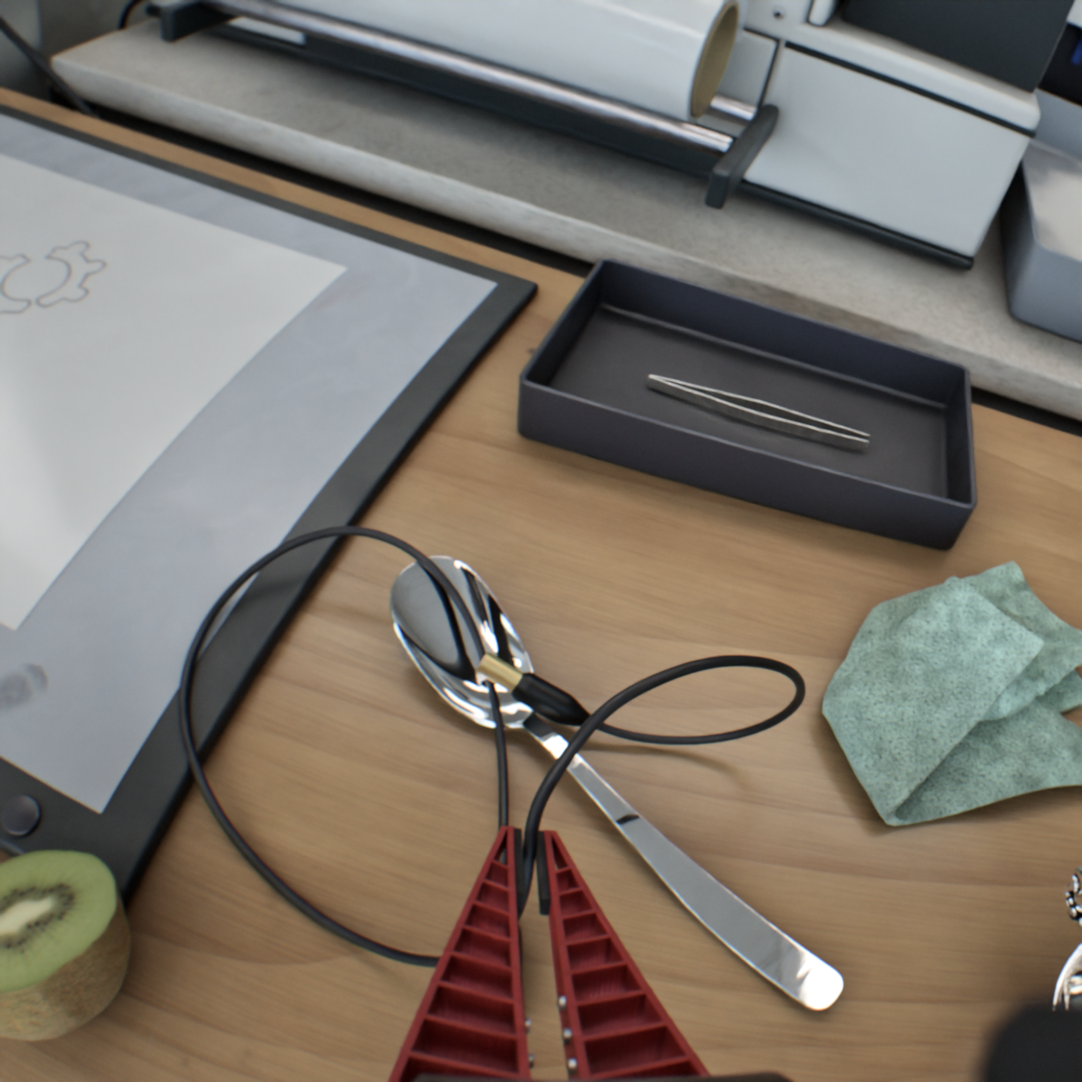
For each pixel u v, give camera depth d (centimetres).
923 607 32.3
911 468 43.3
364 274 36.2
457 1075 8.2
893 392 47.9
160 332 27.2
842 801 27.5
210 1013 13.0
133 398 24.3
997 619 32.7
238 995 13.8
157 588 20.1
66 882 11.5
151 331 27.0
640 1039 10.6
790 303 53.5
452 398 34.0
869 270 59.1
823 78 54.1
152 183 33.3
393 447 29.6
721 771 26.5
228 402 26.9
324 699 21.6
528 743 24.1
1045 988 24.2
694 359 43.1
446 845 20.2
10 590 16.6
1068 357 60.7
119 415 23.5
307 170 45.7
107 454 22.1
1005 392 58.2
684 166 57.6
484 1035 9.2
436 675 23.5
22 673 15.3
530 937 19.3
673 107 44.3
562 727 25.1
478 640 24.3
